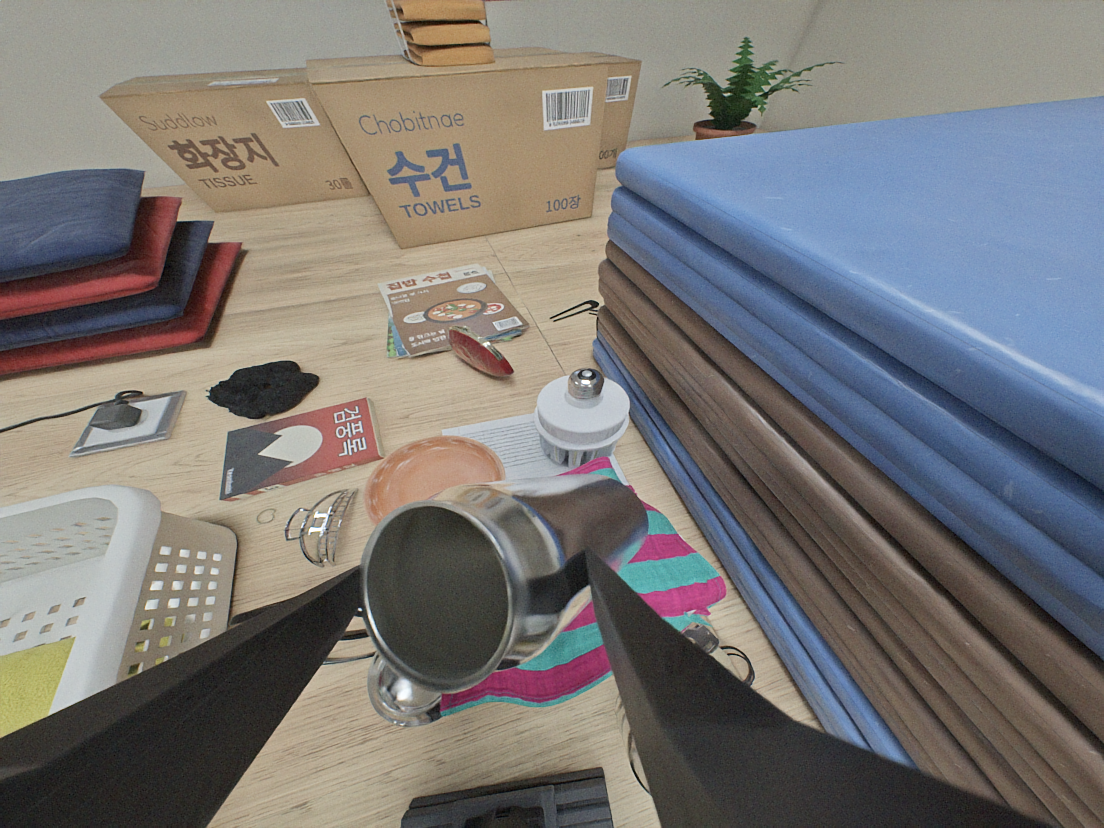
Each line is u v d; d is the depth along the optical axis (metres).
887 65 0.908
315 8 0.770
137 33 0.740
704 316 0.211
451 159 0.598
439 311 0.555
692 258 0.199
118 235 0.420
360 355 0.514
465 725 0.253
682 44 1.001
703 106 1.172
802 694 0.261
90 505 0.260
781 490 0.204
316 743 0.248
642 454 0.397
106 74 0.780
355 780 0.236
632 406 0.398
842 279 0.129
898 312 0.116
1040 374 0.093
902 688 0.175
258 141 0.757
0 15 0.679
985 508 0.114
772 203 0.164
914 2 0.825
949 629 0.137
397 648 0.082
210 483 0.382
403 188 0.616
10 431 0.433
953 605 0.137
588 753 0.242
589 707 0.258
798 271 0.143
